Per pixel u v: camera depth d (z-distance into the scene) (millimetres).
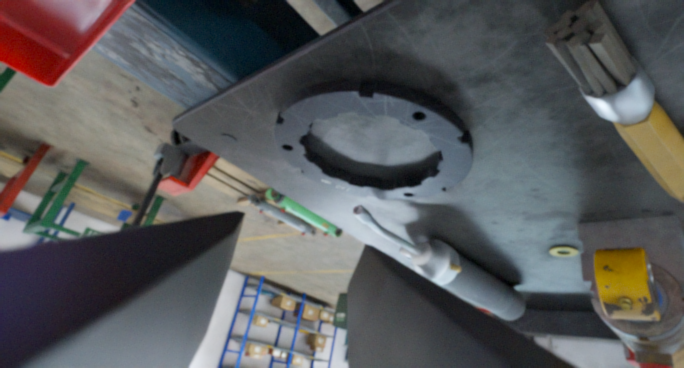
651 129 254
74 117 2603
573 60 219
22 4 312
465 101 303
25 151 3312
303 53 290
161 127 2502
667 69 244
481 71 273
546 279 639
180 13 316
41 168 3614
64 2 301
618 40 219
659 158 280
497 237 525
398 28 254
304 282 5938
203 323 51
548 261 567
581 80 230
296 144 380
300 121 344
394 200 483
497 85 282
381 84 298
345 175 434
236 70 349
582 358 5763
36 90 2385
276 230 3940
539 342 6212
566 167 355
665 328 341
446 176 381
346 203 519
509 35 243
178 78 363
